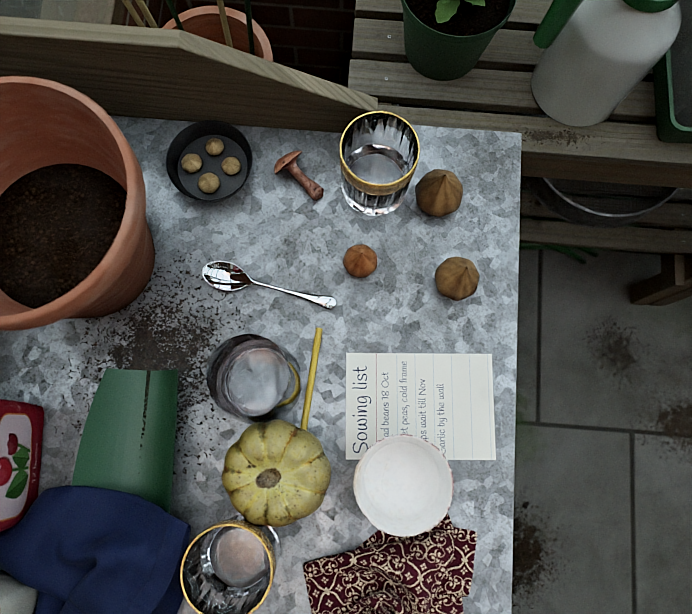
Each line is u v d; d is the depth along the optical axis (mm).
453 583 582
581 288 1560
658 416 1497
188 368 629
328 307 641
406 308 645
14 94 501
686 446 1484
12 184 578
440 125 773
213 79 593
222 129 667
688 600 1420
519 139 684
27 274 560
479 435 620
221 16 795
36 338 633
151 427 616
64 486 573
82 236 569
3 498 533
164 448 600
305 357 634
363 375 630
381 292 648
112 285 523
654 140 773
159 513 554
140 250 552
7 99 505
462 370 633
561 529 1446
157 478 600
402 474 572
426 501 563
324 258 654
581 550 1438
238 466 530
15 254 563
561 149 769
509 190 672
